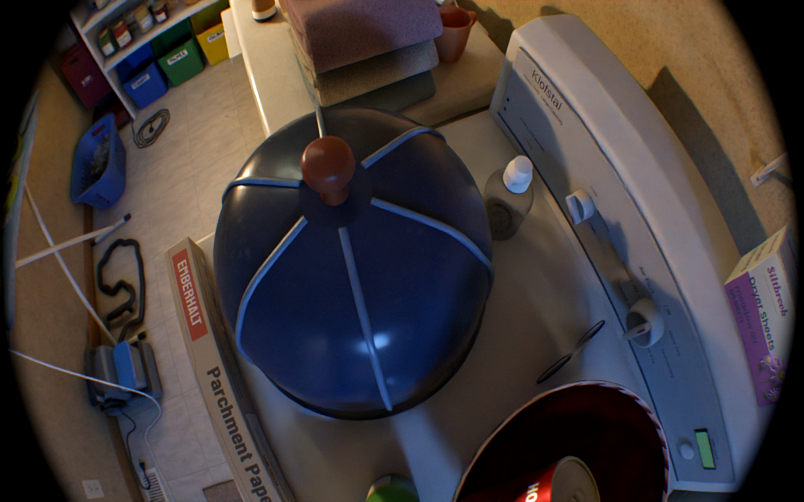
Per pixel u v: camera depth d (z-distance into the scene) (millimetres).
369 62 546
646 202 343
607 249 427
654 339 355
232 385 393
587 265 488
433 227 291
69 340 1054
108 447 1039
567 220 493
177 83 1802
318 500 391
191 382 1287
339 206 284
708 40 308
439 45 663
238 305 291
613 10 464
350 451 414
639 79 492
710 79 342
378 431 424
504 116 540
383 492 320
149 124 1732
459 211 307
